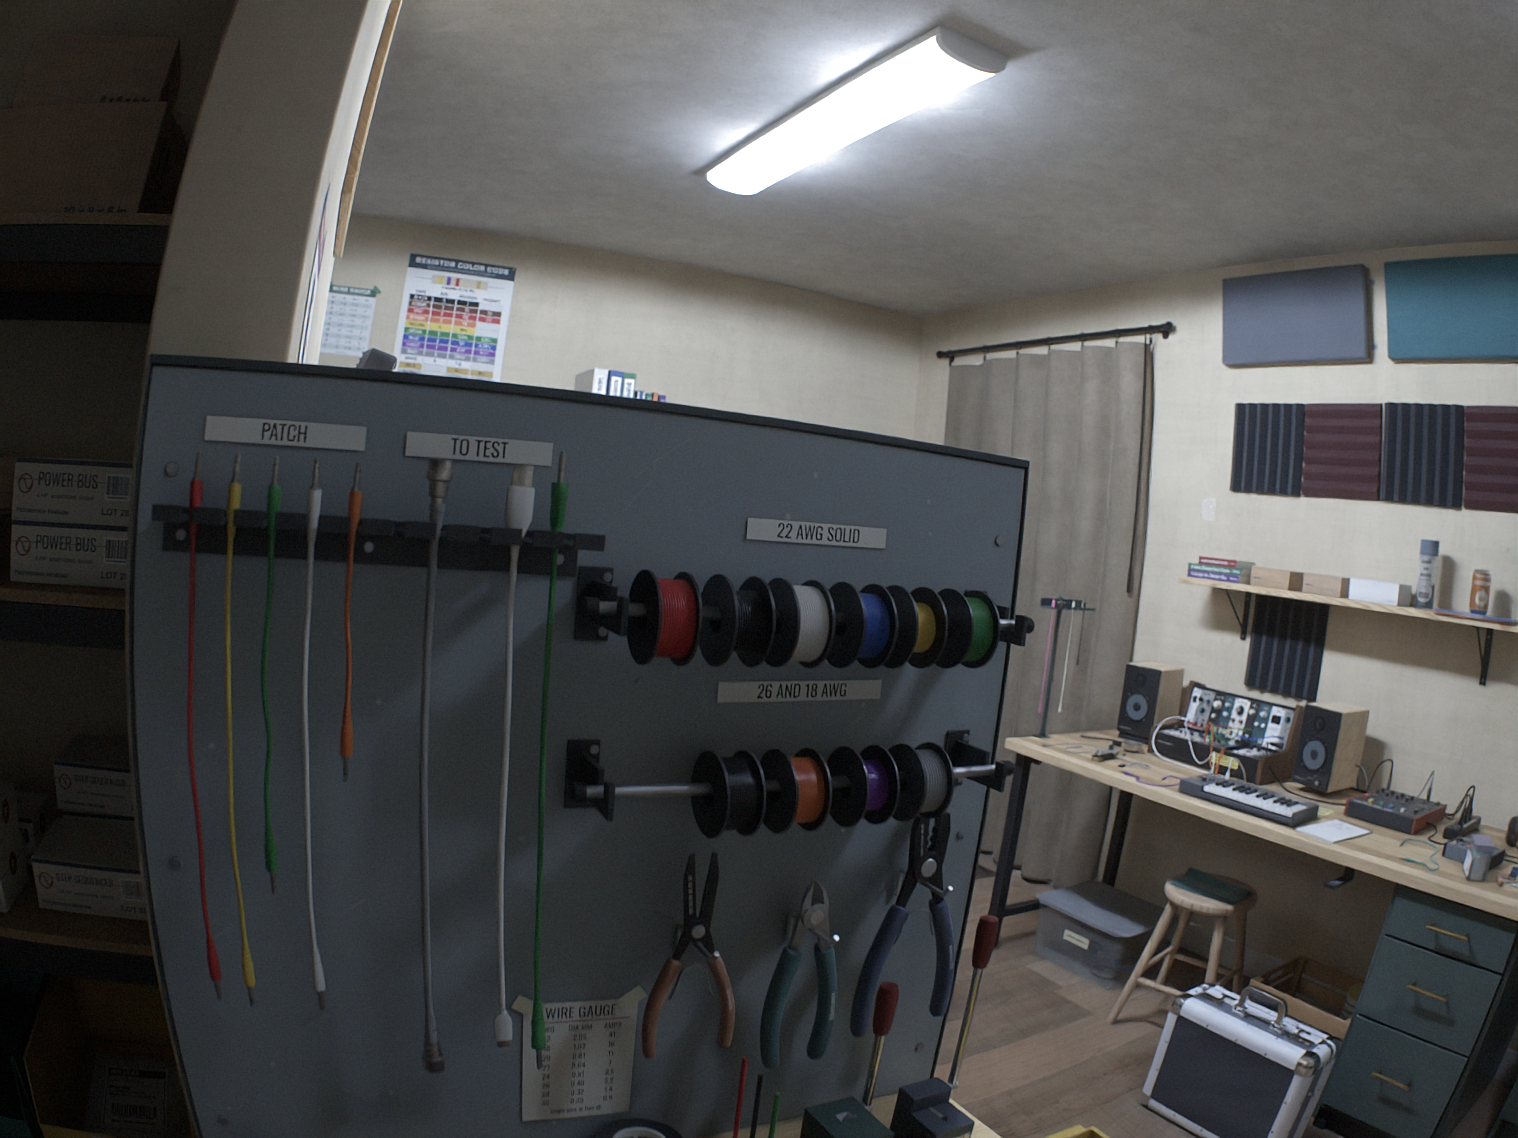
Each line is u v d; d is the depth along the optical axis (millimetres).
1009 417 3939
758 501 627
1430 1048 1422
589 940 602
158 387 449
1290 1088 1528
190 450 462
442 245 3547
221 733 484
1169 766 2611
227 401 470
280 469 489
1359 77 1403
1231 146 1956
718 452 611
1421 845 1766
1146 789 2361
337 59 501
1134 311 3341
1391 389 2320
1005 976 2715
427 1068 515
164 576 462
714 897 603
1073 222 2821
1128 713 2973
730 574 623
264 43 475
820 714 665
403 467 522
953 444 4304
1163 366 3213
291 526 439
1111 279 3390
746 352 4205
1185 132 1953
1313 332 2544
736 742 637
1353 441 2438
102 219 659
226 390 469
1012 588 734
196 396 460
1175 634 3127
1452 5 1000
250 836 495
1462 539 2088
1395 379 2304
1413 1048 1465
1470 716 2021
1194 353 3075
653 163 2751
